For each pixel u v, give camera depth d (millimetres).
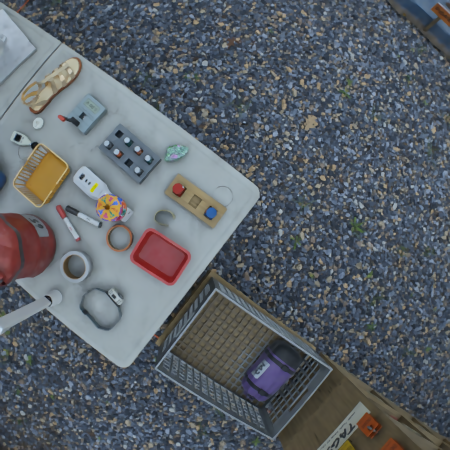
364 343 2016
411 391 2051
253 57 1957
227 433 1963
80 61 1152
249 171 1963
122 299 1156
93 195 1122
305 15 1979
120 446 1912
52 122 1156
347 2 2002
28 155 1150
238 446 1970
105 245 1176
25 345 1865
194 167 1196
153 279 1189
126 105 1176
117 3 1887
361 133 2011
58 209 1144
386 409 1451
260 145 1961
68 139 1161
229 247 1957
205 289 1564
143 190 1184
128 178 1180
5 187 1144
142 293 1186
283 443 1452
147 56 1915
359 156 2005
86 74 1163
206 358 1635
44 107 1145
